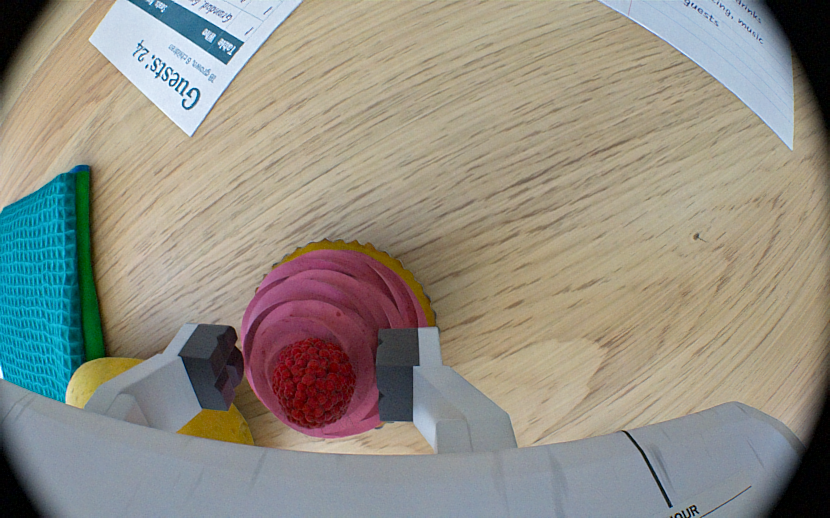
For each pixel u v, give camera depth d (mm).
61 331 146
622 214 147
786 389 137
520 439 153
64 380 143
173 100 162
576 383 150
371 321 108
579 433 150
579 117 148
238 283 162
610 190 148
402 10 153
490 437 64
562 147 149
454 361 154
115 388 69
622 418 148
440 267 154
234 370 100
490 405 71
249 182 160
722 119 140
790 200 136
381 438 157
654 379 147
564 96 148
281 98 159
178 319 165
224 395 91
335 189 157
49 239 153
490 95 151
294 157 158
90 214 170
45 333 155
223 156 161
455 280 154
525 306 152
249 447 53
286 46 158
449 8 152
